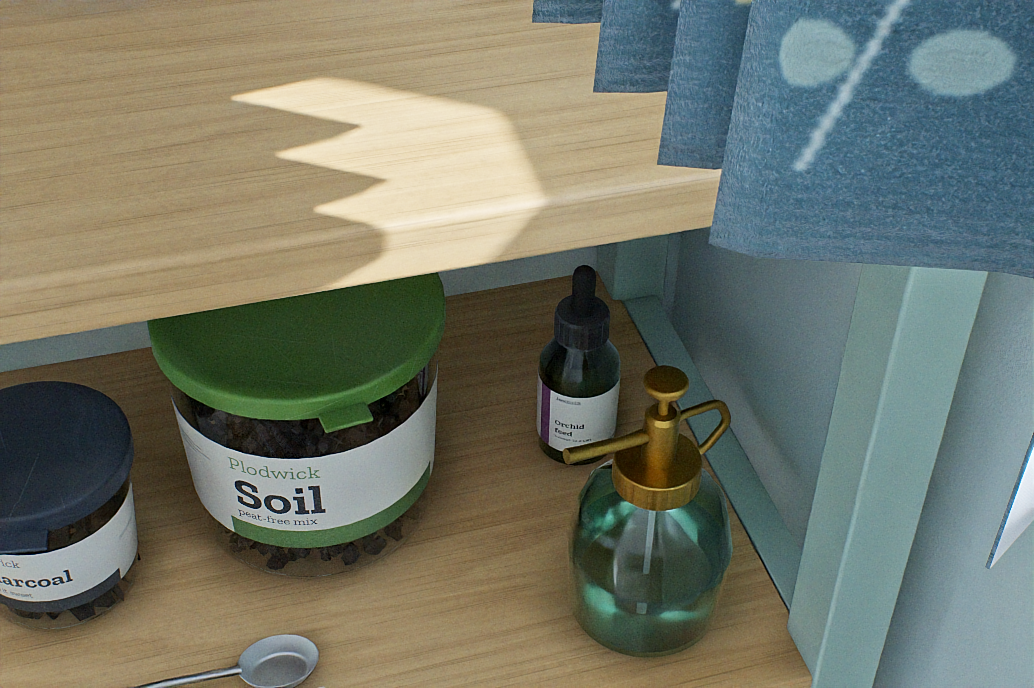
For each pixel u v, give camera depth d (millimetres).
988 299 621
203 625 721
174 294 441
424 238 454
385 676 701
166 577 743
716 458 813
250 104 497
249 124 488
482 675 702
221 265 439
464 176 468
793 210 279
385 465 704
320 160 473
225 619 724
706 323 953
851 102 265
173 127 486
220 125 487
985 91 263
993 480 642
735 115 270
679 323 1004
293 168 469
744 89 266
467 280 943
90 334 887
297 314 696
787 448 859
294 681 684
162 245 438
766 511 784
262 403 650
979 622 676
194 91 502
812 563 681
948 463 678
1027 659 641
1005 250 284
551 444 800
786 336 832
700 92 297
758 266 854
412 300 705
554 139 484
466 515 778
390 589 740
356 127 487
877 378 584
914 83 262
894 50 258
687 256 965
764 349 867
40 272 428
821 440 811
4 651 708
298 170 468
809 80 262
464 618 727
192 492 787
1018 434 617
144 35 530
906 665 757
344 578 745
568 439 791
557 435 793
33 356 885
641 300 914
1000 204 277
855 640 690
